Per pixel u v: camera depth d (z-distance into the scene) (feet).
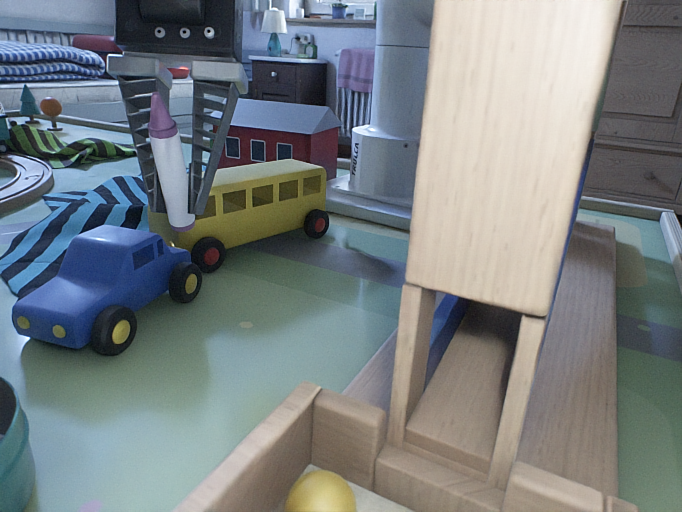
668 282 1.460
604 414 0.805
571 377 0.896
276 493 0.590
